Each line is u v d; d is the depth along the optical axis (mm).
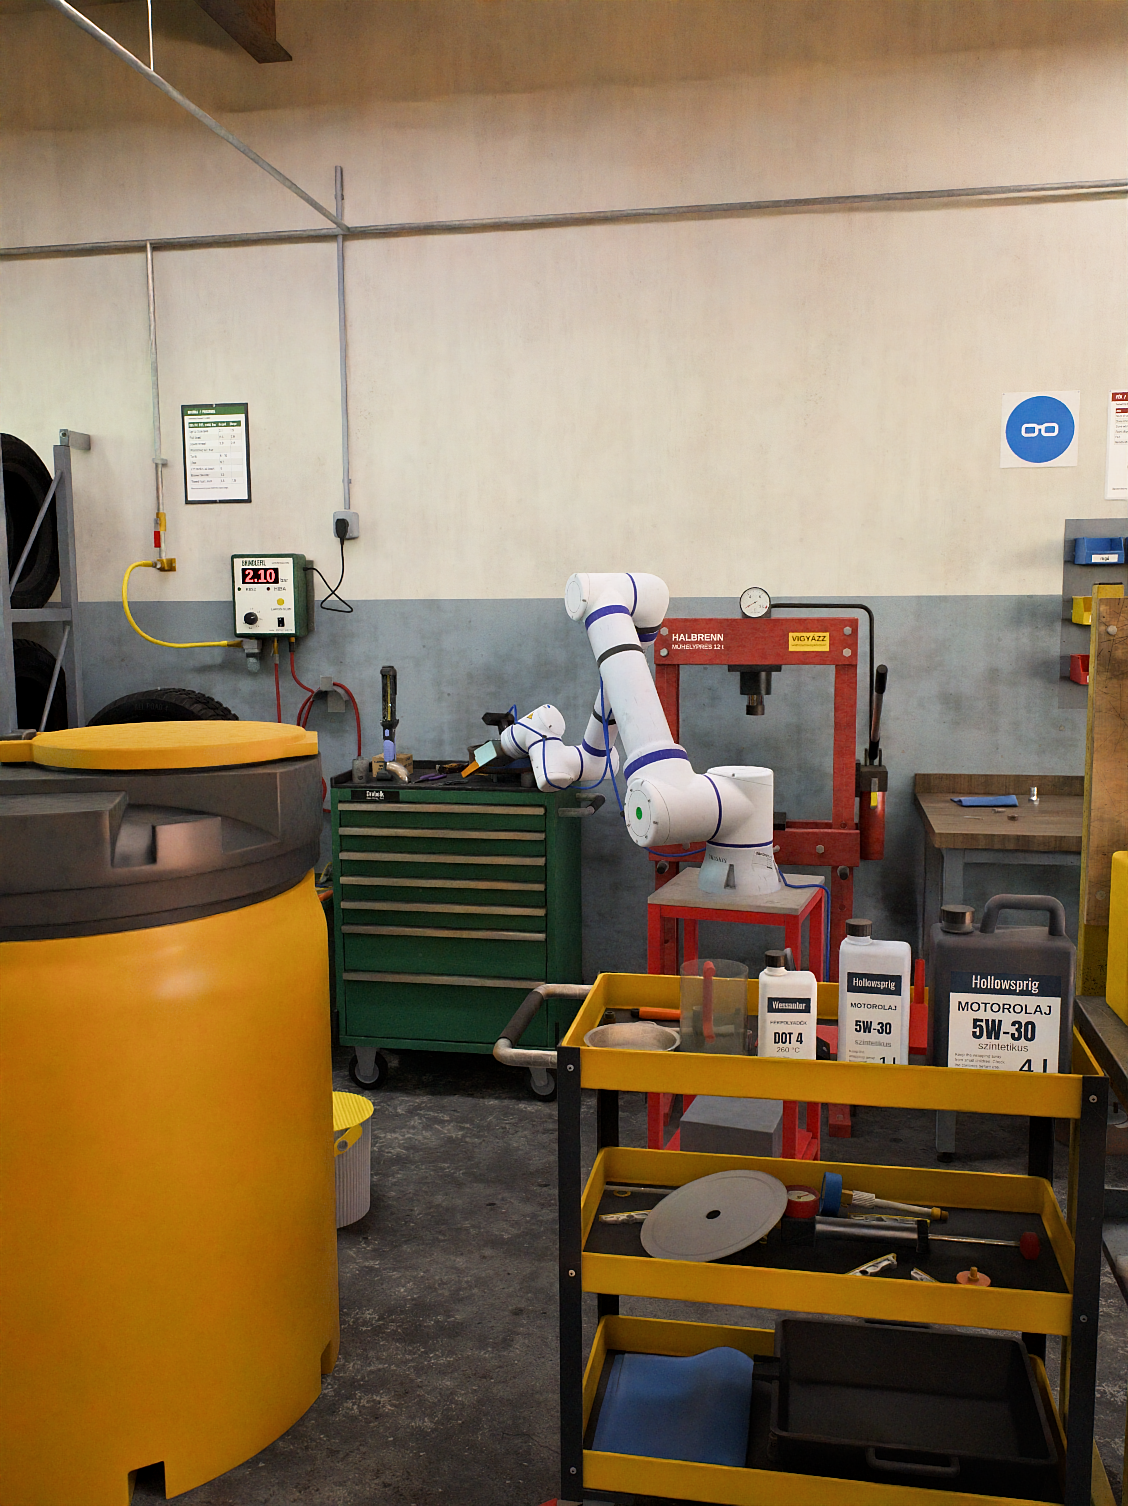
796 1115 3027
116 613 4475
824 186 3892
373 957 3952
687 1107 3460
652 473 4086
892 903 4110
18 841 2019
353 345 4211
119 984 2102
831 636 3675
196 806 2279
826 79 3855
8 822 2012
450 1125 3791
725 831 3081
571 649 4200
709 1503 2206
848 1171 2280
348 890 3941
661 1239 2120
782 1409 2115
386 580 4285
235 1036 2236
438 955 3913
